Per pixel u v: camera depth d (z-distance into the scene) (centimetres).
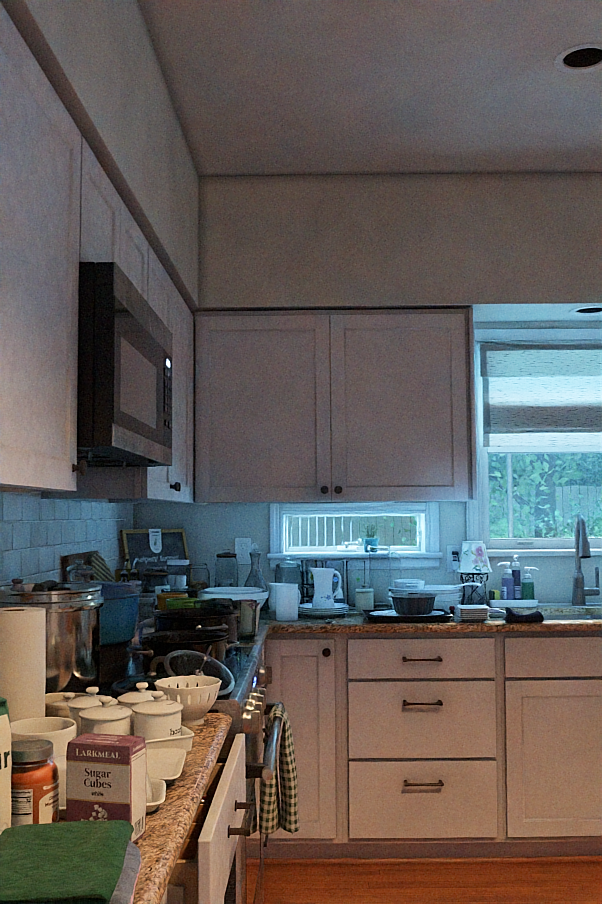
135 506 393.3
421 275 362.6
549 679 325.2
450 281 362.2
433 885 307.9
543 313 378.4
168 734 148.9
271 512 390.3
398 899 296.8
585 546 361.2
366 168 360.0
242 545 390.7
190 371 354.5
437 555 386.0
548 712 323.2
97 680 194.0
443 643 324.8
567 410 388.1
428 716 323.2
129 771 107.1
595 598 386.9
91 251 196.9
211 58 271.0
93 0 190.1
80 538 304.0
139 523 392.8
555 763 321.9
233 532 391.7
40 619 162.9
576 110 307.3
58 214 173.5
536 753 322.3
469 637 326.8
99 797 107.7
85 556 301.5
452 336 362.8
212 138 329.8
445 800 321.1
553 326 394.9
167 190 288.1
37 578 256.1
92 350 186.2
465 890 303.3
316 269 363.6
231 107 304.5
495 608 356.2
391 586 367.5
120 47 217.4
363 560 388.4
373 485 360.2
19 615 159.6
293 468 361.3
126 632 227.9
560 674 323.3
